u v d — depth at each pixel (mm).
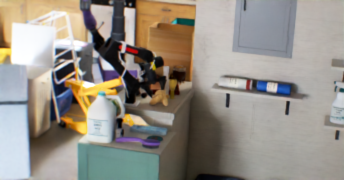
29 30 5595
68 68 6345
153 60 3702
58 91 6310
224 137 4142
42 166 4945
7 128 4523
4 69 4539
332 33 3850
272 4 3853
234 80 3936
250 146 4129
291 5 3842
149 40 4230
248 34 3926
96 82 6721
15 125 4536
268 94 3903
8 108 4484
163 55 4237
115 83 5556
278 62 3953
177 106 3744
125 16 6935
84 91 5248
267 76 3988
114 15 6868
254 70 3991
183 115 3953
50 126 5784
